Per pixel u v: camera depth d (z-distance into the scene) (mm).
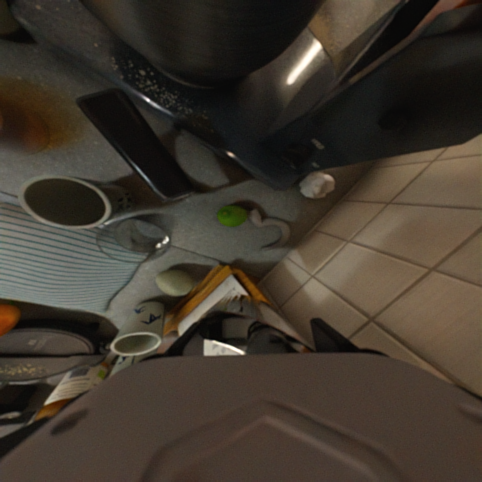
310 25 220
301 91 197
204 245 321
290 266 358
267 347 82
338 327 219
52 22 141
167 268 321
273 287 359
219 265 339
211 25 87
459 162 227
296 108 169
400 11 118
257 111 210
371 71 87
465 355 137
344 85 107
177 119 193
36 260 218
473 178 204
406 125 104
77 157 216
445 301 162
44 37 146
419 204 234
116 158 227
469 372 131
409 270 198
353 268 251
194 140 231
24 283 226
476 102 78
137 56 163
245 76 191
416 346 159
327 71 160
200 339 101
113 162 228
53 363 304
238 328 100
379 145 130
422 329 163
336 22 227
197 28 89
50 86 185
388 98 94
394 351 168
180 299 362
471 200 193
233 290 309
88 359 317
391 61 78
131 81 169
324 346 89
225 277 312
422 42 68
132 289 321
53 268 228
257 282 388
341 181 340
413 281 189
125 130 125
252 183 293
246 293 287
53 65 179
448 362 141
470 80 72
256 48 108
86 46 152
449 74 73
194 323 108
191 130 202
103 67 160
